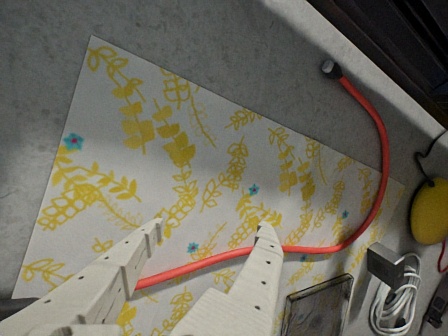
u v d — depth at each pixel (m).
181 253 0.200
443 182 0.345
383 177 0.301
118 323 0.190
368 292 0.369
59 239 0.156
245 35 0.180
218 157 0.194
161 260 0.193
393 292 0.410
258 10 0.180
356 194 0.289
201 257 0.210
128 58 0.149
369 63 0.247
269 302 0.062
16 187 0.140
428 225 0.344
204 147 0.186
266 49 0.191
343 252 0.310
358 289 0.351
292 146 0.226
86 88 0.143
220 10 0.167
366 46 0.186
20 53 0.127
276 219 0.238
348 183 0.279
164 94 0.163
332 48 0.220
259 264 0.077
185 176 0.185
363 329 0.393
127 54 0.148
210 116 0.182
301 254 0.272
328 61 0.211
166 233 0.190
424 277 0.457
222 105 0.184
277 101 0.207
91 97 0.145
